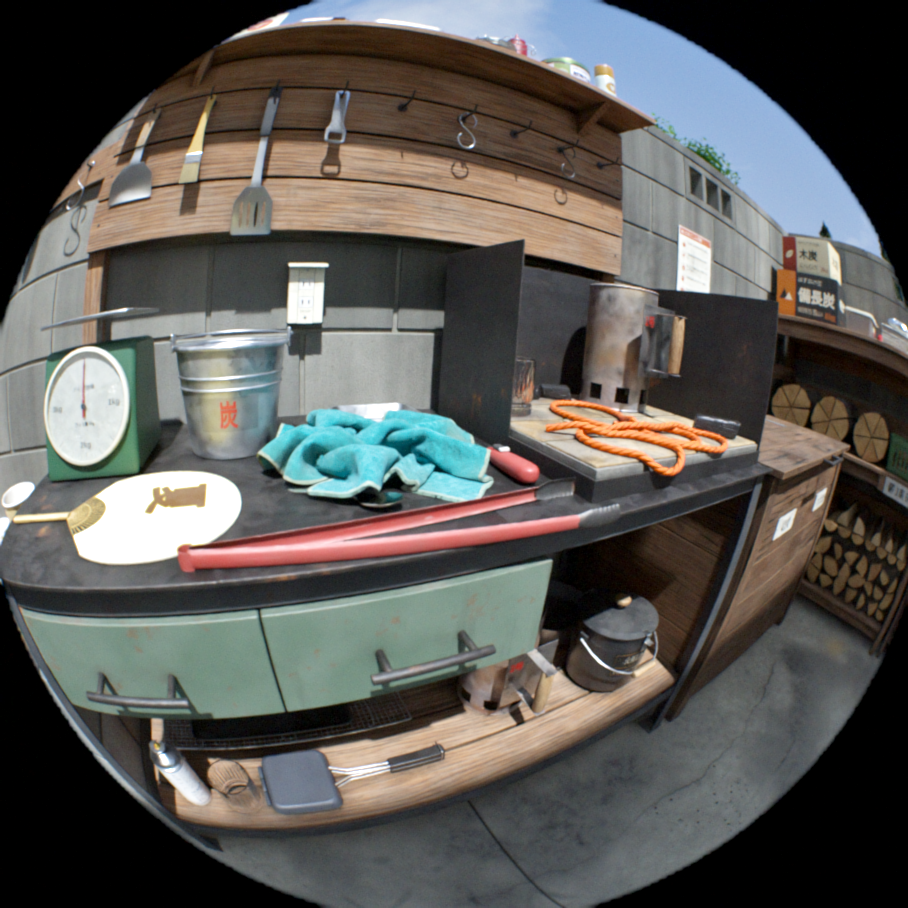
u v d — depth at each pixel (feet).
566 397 3.117
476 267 2.390
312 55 1.758
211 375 1.716
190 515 1.323
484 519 1.533
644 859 1.678
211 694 1.128
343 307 2.770
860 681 2.562
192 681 1.084
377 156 2.279
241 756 2.018
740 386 2.506
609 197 3.111
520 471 1.843
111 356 1.448
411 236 2.569
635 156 3.379
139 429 1.618
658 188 3.620
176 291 2.216
